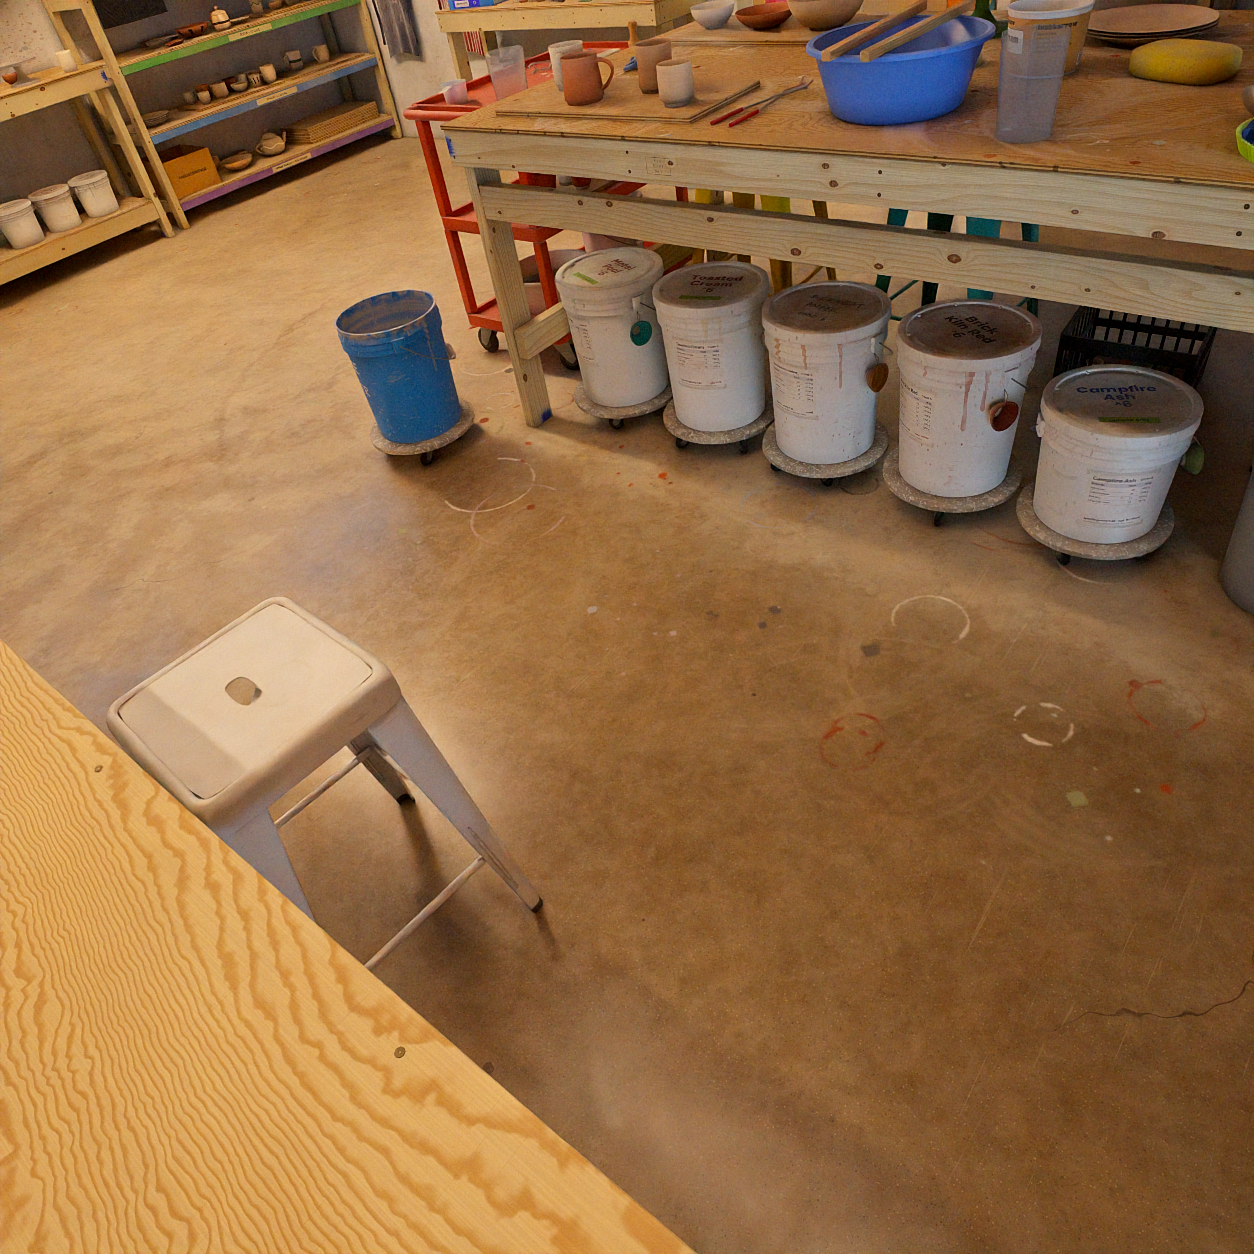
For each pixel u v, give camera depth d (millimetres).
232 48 5519
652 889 1607
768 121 1863
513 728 1940
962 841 1588
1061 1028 1333
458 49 4925
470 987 1518
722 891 1584
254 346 3729
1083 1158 1204
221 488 2889
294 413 3210
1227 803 1564
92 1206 485
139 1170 497
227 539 2659
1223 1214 1132
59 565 2691
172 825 681
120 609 2475
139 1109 523
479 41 5168
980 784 1669
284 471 2910
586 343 2606
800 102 1941
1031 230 2513
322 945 588
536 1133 484
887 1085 1311
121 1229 475
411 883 1687
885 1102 1294
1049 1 1861
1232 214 1340
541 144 2104
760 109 1912
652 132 1923
